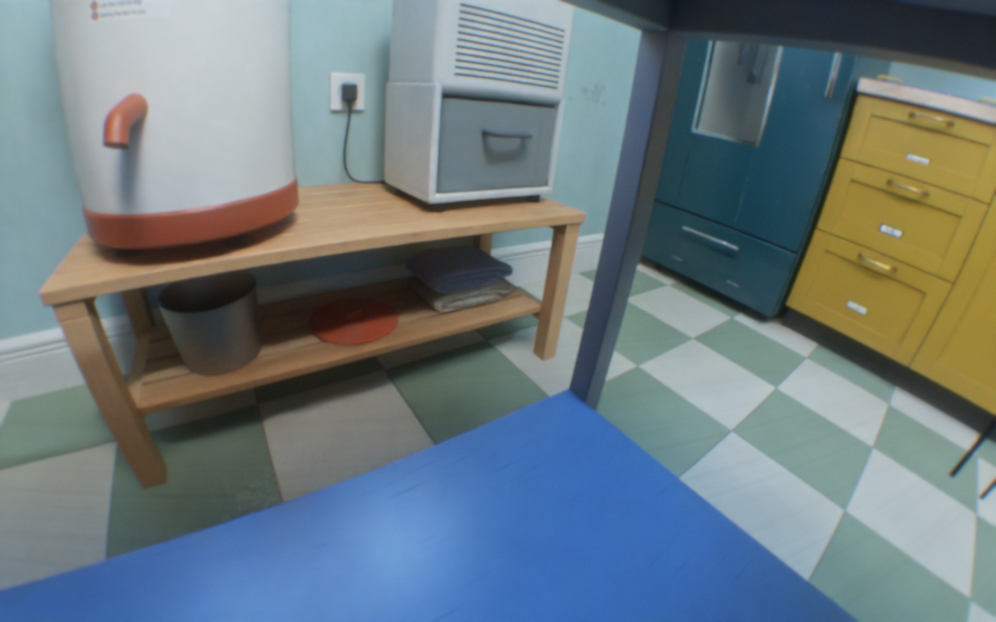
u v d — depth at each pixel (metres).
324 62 0.817
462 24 0.631
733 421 0.911
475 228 0.754
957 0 0.167
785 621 0.306
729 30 0.320
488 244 1.232
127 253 0.493
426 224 0.723
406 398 0.892
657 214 1.645
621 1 0.319
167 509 0.552
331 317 0.871
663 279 1.681
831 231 1.149
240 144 0.479
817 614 0.308
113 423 0.503
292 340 0.787
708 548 0.385
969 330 0.851
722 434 0.869
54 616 0.223
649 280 1.653
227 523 0.353
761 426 0.899
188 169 0.439
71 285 0.406
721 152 1.356
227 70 0.426
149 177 0.417
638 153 0.438
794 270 1.281
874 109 0.955
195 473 0.627
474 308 0.986
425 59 0.665
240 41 0.425
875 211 1.028
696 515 0.424
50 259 0.636
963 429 0.893
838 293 1.170
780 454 0.815
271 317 0.863
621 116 1.420
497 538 0.388
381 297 0.988
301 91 0.818
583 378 0.589
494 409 0.892
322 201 0.806
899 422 0.924
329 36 0.795
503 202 0.919
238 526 0.353
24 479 0.510
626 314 1.360
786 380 1.083
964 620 0.428
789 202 1.197
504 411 0.889
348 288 1.012
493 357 1.068
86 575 0.264
